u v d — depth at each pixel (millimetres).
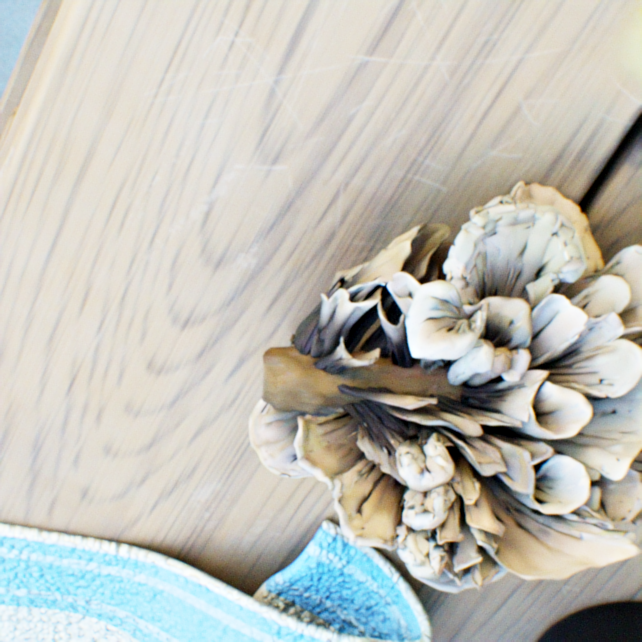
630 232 460
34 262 469
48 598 550
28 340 486
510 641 565
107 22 422
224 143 444
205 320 481
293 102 436
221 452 513
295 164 448
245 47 426
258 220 459
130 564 537
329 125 440
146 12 420
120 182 452
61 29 426
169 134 442
